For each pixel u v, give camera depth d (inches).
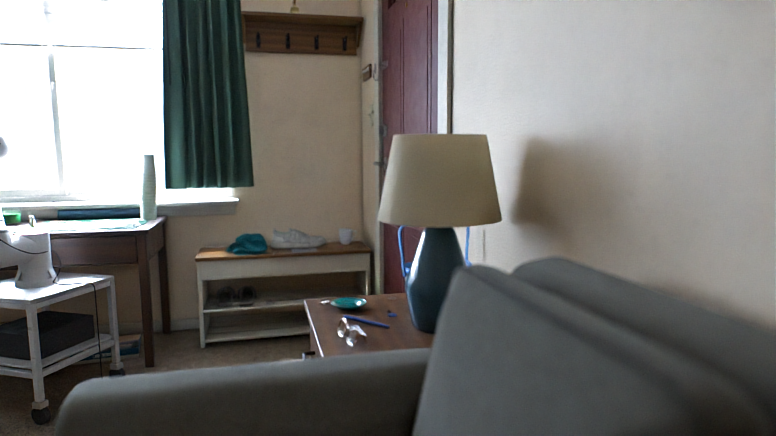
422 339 50.00
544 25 46.28
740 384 19.46
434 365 32.48
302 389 36.61
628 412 17.79
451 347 30.41
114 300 93.77
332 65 124.36
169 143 115.13
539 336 23.89
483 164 48.33
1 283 88.43
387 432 36.89
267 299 119.34
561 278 32.68
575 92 42.17
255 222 124.83
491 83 57.06
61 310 117.68
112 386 35.94
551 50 45.34
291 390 36.45
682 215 31.95
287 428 35.38
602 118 39.00
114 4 113.93
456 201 46.66
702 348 21.74
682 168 31.82
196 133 116.22
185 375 37.63
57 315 92.56
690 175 31.25
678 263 32.40
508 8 52.66
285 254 112.97
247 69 120.23
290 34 120.64
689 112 31.16
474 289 31.33
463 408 27.32
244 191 123.39
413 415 37.29
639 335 24.60
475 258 63.05
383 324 53.34
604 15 38.35
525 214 50.81
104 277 92.25
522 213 51.38
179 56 112.47
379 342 49.28
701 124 30.35
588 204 41.03
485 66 58.39
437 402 30.60
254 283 126.55
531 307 25.48
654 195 34.15
